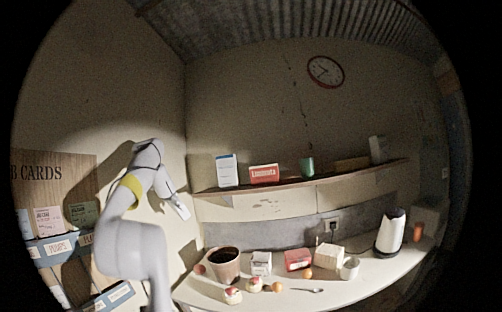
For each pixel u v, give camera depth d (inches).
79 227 6.83
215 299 14.62
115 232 4.07
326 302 9.82
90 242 7.27
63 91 5.42
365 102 24.16
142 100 20.49
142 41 17.81
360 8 11.52
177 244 23.72
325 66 26.11
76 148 8.61
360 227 22.86
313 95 27.56
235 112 31.61
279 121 29.24
